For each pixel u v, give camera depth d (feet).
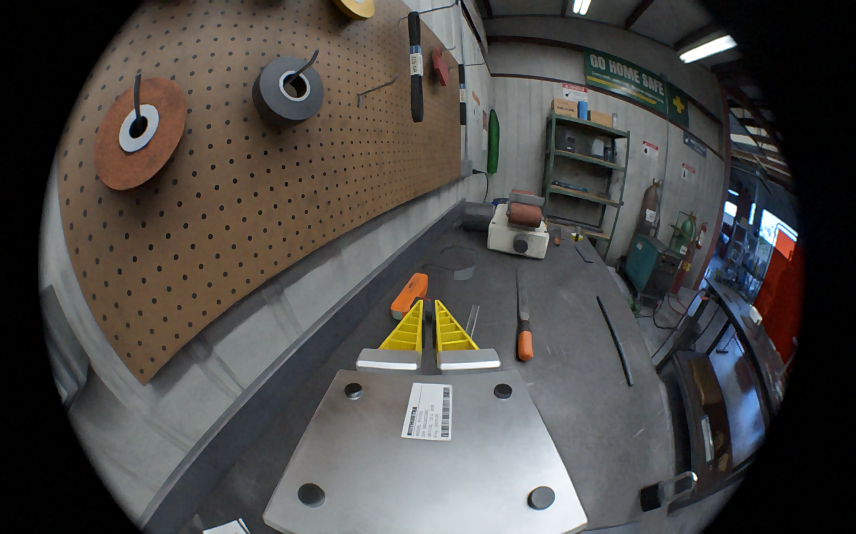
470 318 1.450
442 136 2.357
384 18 0.817
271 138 0.630
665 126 3.044
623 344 1.034
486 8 3.531
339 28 0.607
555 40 3.765
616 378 0.833
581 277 1.845
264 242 0.744
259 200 0.675
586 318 1.343
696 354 1.737
